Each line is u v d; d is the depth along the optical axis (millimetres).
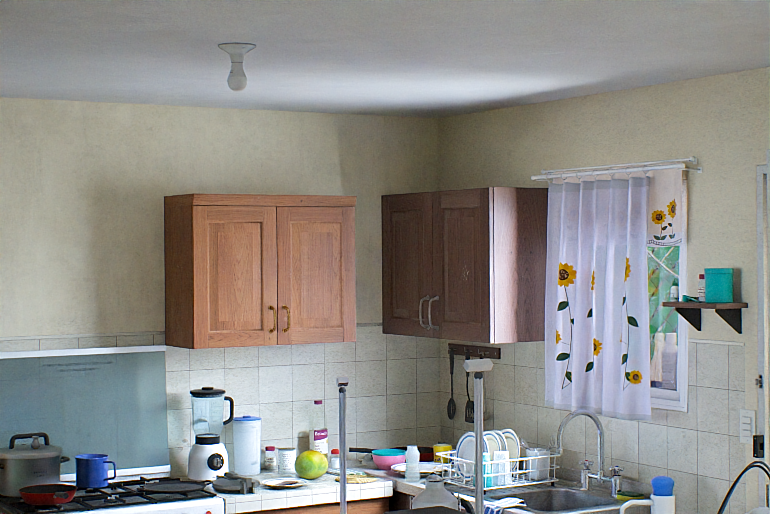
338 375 6296
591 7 3579
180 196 5719
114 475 5408
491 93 5536
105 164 5749
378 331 6401
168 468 5767
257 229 5760
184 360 5923
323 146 6260
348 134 6324
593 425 5604
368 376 6374
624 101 5426
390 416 6433
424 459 6211
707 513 5054
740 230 4903
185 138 5927
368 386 6374
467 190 5803
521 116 6003
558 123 5783
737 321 4889
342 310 5955
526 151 5974
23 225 5578
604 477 5366
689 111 5117
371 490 5686
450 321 5930
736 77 4913
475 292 5764
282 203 5808
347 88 5327
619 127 5453
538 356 5913
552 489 5515
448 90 5420
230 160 6031
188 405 5932
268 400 6120
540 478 5589
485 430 6254
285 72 4834
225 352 6018
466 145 6365
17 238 5566
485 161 6237
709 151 5031
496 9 3598
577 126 5676
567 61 4608
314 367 6235
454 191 5887
